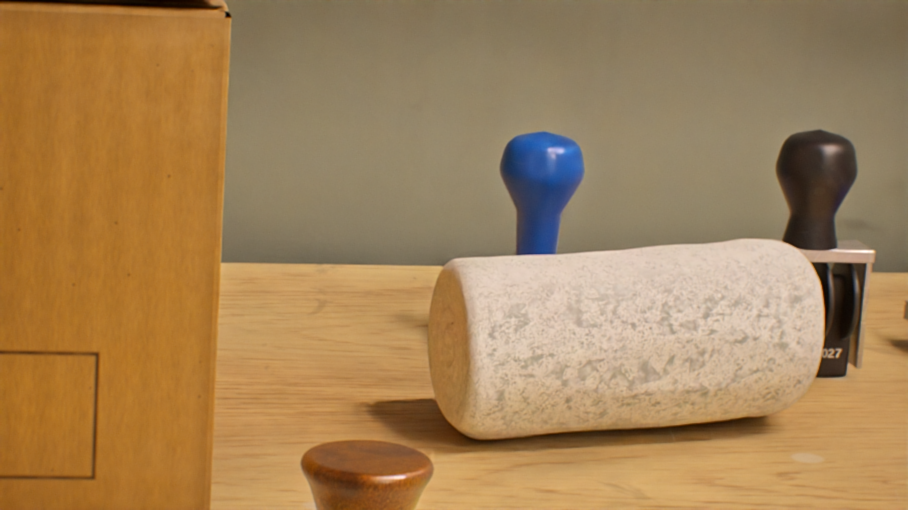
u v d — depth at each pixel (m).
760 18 1.023
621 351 0.766
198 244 0.619
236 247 1.004
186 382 0.626
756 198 1.039
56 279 0.616
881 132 1.043
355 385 0.831
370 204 1.010
